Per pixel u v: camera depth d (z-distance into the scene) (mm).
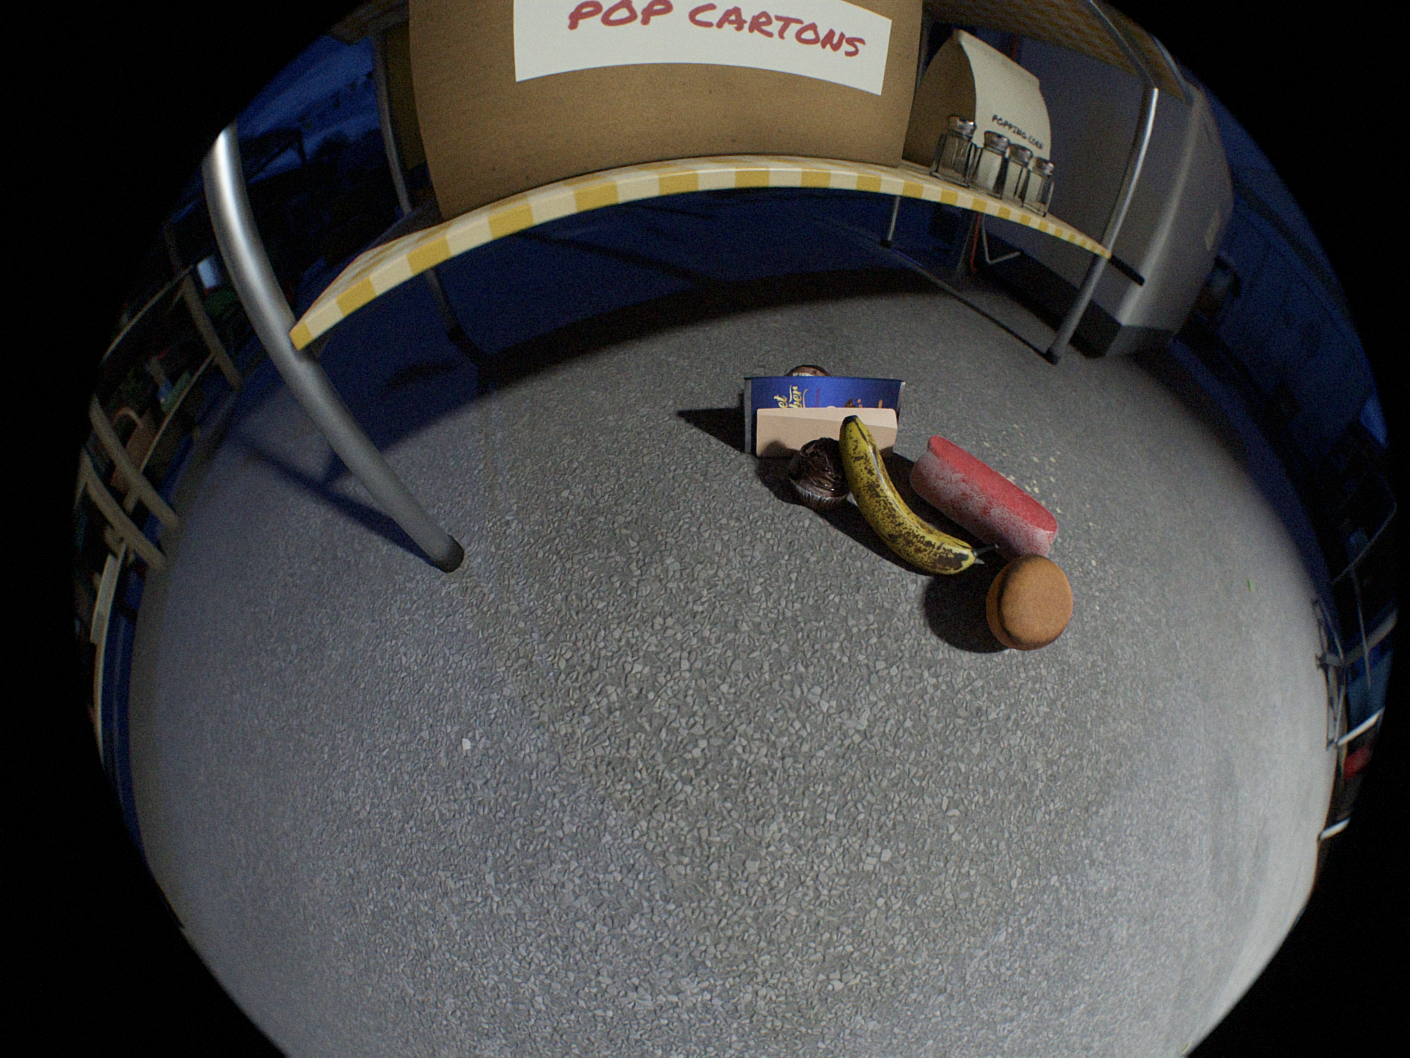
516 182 166
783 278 665
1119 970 129
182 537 360
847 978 192
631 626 332
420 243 138
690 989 189
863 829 255
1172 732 263
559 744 281
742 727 294
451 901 202
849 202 1124
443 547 327
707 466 417
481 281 730
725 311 585
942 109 283
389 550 360
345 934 146
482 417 461
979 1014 153
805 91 177
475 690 296
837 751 286
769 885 235
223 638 272
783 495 401
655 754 282
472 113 106
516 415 460
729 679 313
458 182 143
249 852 139
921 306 646
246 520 383
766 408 391
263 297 82
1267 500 535
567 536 373
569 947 199
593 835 249
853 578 358
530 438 438
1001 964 179
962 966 185
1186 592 355
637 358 515
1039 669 314
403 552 359
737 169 179
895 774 276
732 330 554
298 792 212
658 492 399
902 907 221
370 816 224
